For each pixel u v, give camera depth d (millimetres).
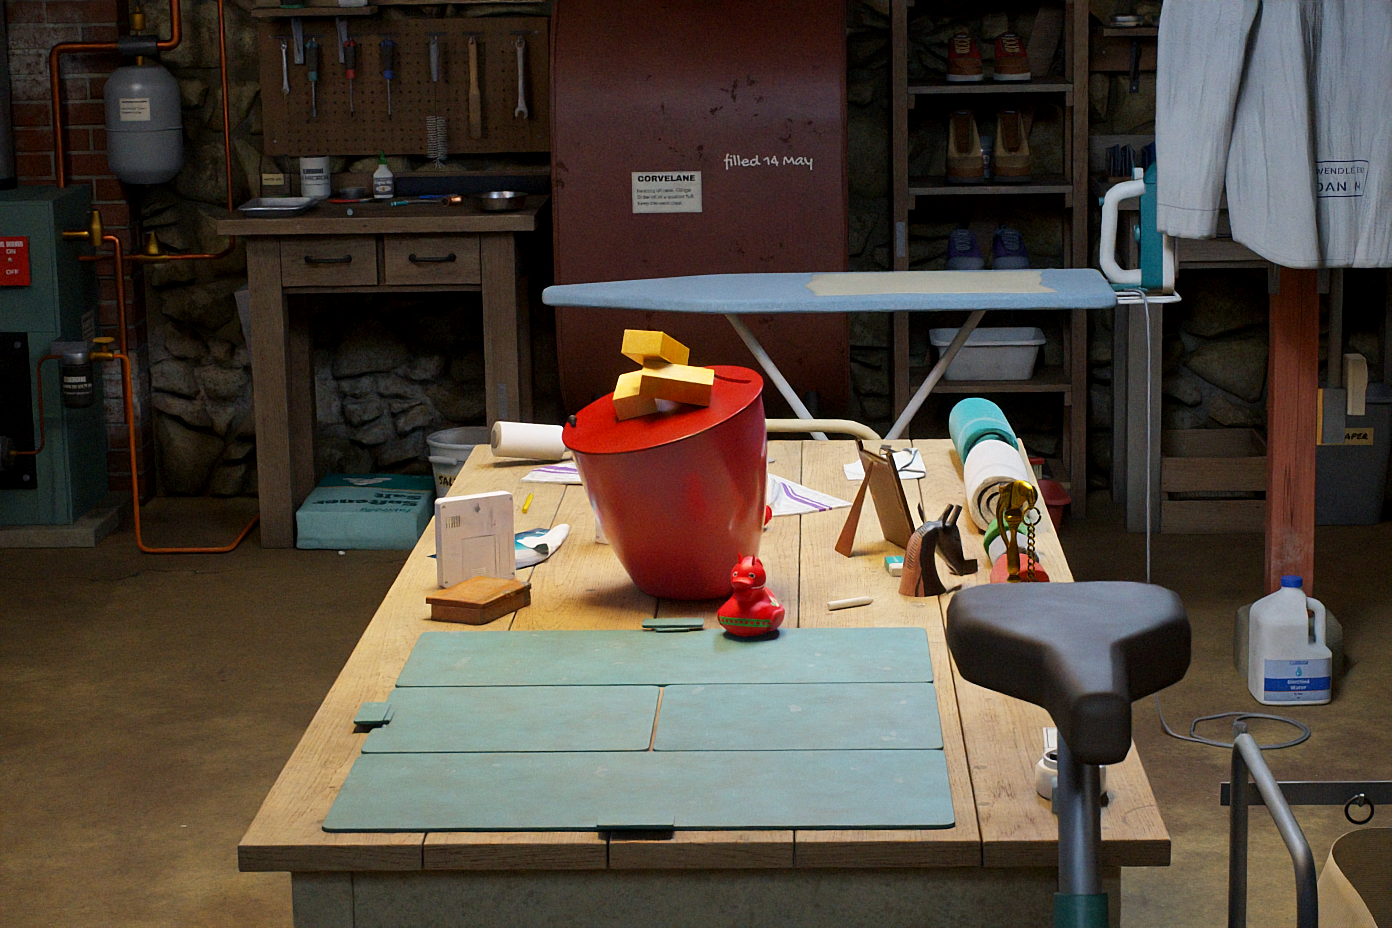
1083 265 7509
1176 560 7159
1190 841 5083
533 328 7971
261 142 7948
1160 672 1691
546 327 7982
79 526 7563
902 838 2605
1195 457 7403
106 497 7919
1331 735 5687
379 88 7806
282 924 4765
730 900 2662
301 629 6663
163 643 6564
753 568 3277
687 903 2664
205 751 5733
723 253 7149
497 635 3323
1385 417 7421
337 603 6899
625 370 7268
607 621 3392
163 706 6056
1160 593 1771
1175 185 5544
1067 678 1598
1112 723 1554
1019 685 1680
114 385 7961
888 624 3352
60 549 7527
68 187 7735
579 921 2672
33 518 7587
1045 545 3731
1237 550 7251
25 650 6528
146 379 8067
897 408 7601
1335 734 5693
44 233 7439
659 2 7211
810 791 2731
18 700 6123
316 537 7446
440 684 3124
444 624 3393
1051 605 1747
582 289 5741
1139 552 7251
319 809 2720
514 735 2931
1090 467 8032
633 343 3449
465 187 7707
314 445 7806
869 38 7772
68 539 7532
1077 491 7625
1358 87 5491
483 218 7234
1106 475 8034
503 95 7797
